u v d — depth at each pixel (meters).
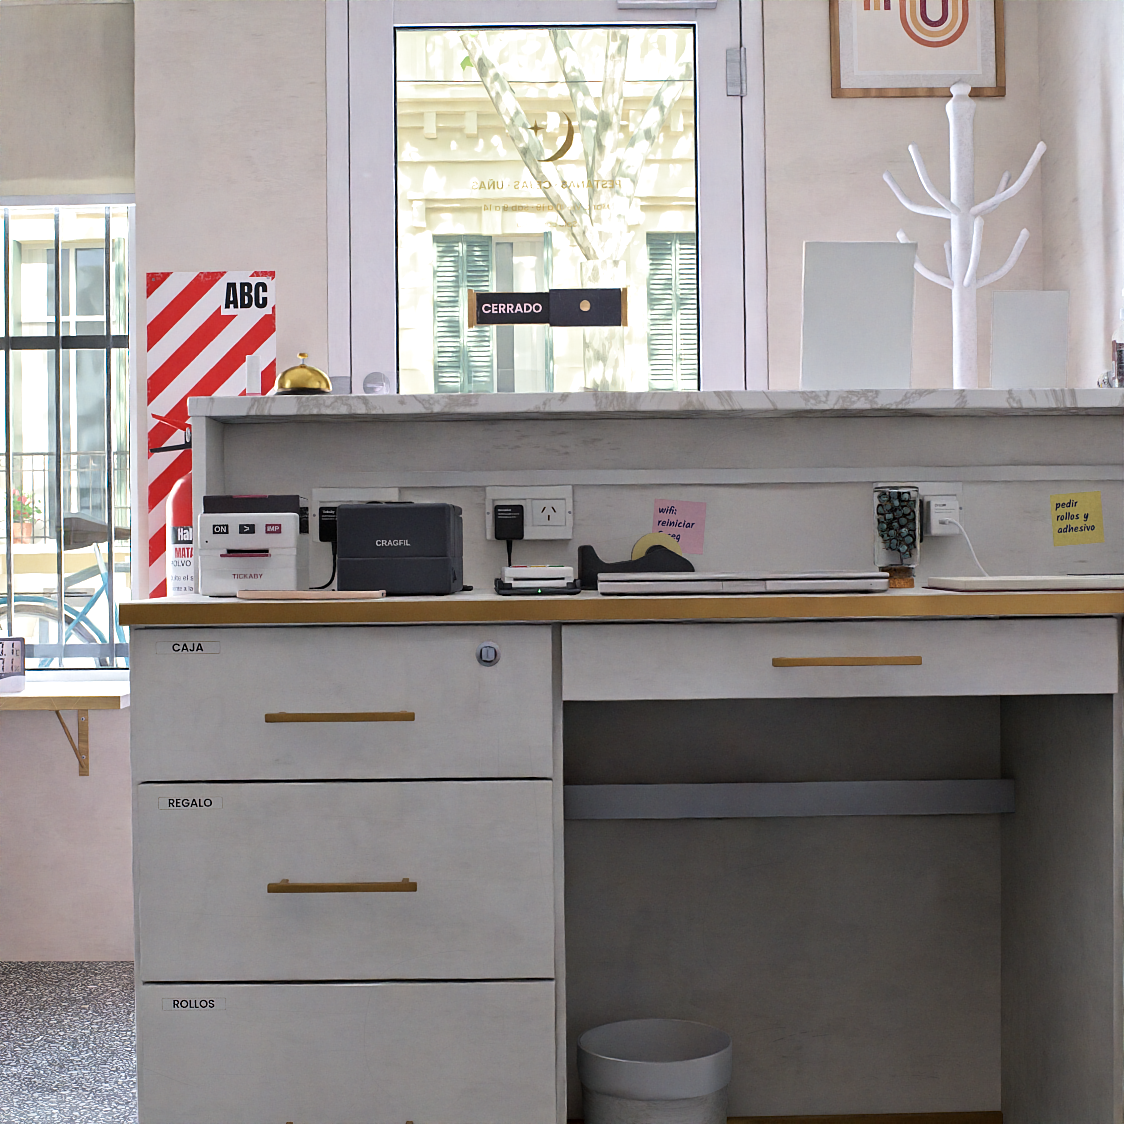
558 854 1.803
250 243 3.505
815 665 1.752
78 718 3.502
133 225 3.643
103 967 3.453
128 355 3.660
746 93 3.520
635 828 2.264
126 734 3.507
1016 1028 2.191
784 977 2.266
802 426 2.264
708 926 2.265
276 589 1.824
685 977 2.265
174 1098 1.783
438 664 1.784
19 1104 2.580
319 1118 1.785
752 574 1.792
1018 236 3.517
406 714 1.749
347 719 1.749
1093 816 1.875
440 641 1.784
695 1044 2.156
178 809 1.782
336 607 1.760
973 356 3.207
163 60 3.503
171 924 1.783
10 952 3.507
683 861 2.265
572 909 2.264
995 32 3.502
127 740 3.507
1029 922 2.130
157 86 3.503
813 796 2.191
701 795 2.190
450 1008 1.785
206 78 3.504
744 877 2.266
